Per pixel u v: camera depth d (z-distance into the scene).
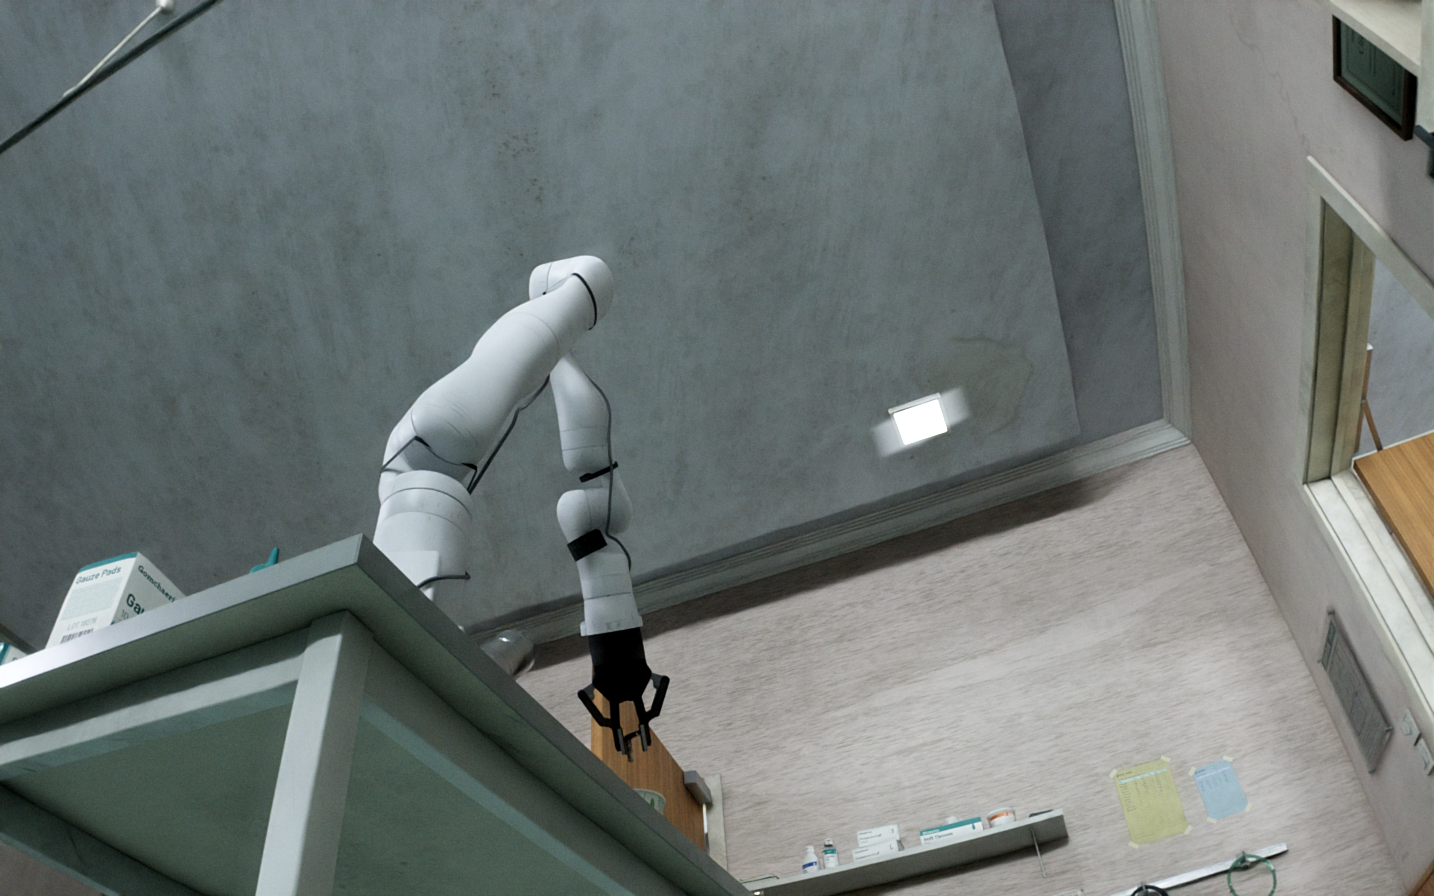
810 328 3.348
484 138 2.748
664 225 3.015
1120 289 3.672
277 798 0.603
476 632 4.976
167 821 0.959
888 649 4.125
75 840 0.965
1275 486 3.177
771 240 3.082
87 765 0.866
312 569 0.680
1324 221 2.143
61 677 0.752
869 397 3.596
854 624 4.273
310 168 2.755
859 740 3.900
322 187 2.806
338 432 3.525
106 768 0.871
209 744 0.840
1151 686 3.553
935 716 3.839
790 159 2.877
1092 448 4.280
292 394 3.376
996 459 3.882
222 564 4.015
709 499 3.930
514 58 2.580
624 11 2.510
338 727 0.646
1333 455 2.737
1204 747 3.317
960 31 2.604
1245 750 3.244
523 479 3.774
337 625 0.692
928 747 3.764
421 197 2.868
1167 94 2.945
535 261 3.072
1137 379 4.024
